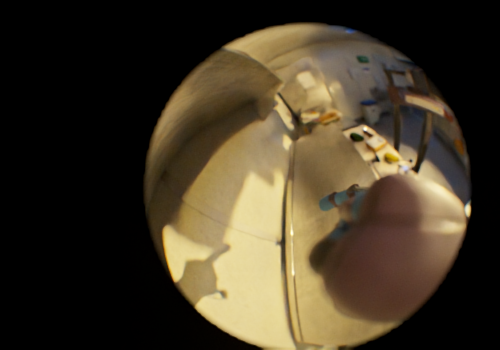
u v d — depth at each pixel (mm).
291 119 1364
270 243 340
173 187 79
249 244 259
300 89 1144
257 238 298
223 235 192
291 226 406
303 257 311
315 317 140
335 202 129
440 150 604
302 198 462
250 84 179
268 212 400
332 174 452
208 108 110
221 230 193
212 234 162
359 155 432
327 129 715
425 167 837
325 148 584
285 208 523
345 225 62
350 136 626
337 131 634
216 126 232
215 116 189
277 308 175
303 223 391
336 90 1589
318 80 1010
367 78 1134
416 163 681
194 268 63
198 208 146
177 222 74
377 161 488
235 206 267
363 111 1855
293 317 152
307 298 206
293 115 1646
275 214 436
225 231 204
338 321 102
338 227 69
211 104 107
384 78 893
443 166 532
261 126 542
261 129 534
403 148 1230
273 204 448
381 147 500
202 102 67
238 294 121
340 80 1349
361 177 371
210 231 160
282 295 239
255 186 381
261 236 314
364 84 1312
